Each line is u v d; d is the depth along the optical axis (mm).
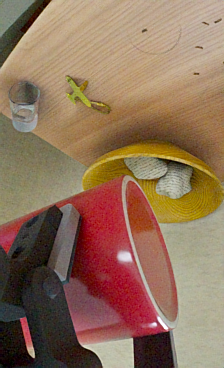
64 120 416
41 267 62
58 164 961
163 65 289
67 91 356
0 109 414
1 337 59
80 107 382
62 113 401
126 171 500
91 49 286
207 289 428
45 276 61
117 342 509
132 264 85
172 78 303
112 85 333
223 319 378
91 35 268
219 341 362
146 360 111
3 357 56
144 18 238
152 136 413
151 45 267
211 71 280
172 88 318
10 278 57
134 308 86
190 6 215
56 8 241
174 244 534
